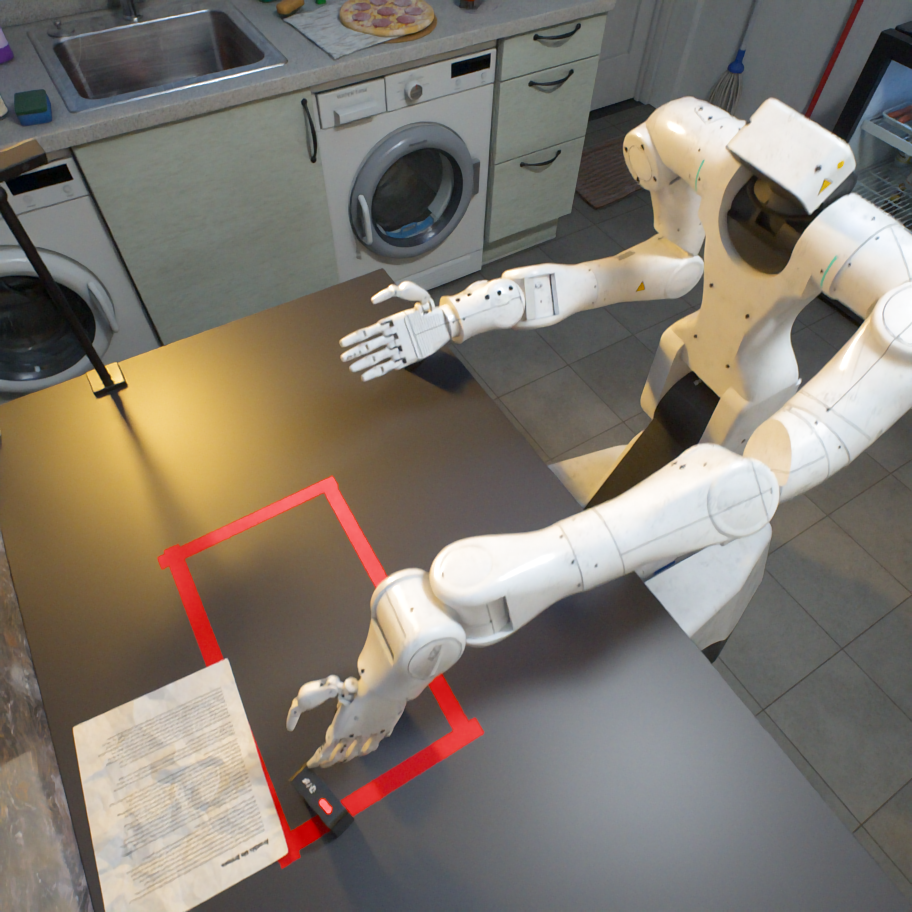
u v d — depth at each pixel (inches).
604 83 130.27
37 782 31.84
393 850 33.04
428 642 25.76
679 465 29.31
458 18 73.79
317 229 80.31
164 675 37.77
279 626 39.64
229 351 52.75
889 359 27.28
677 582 57.20
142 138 62.72
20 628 38.58
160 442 47.35
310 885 32.10
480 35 72.91
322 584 41.29
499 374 91.12
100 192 64.12
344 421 48.90
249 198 72.78
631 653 39.23
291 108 68.26
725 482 27.31
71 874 30.86
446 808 34.20
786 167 28.84
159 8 73.08
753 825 34.10
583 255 106.81
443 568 27.28
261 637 39.21
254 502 44.63
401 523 43.98
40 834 29.83
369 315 55.59
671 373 45.16
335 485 45.58
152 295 74.79
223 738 35.87
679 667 38.81
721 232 35.40
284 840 32.97
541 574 27.03
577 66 83.87
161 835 33.14
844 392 27.89
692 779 35.30
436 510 44.64
